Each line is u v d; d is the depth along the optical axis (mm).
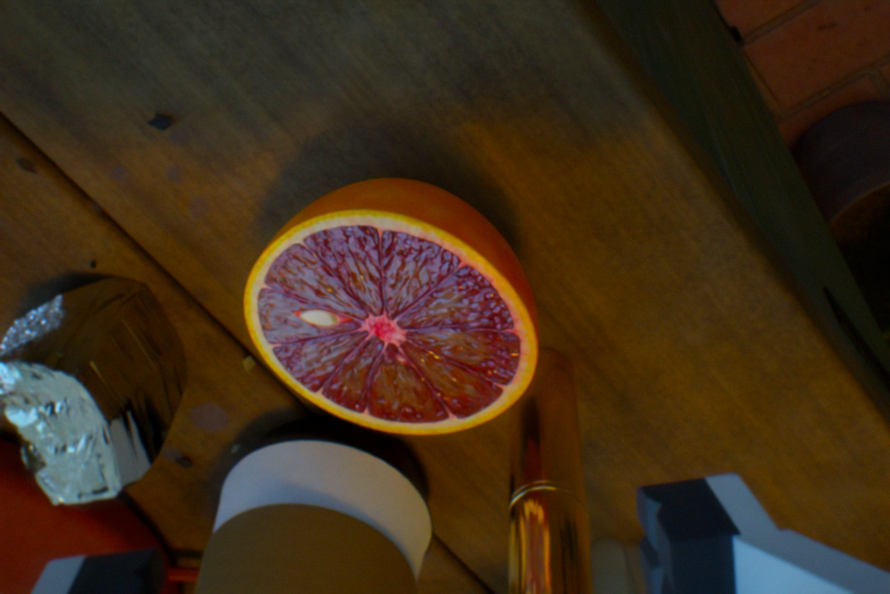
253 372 303
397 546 282
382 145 263
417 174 267
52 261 287
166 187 273
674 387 295
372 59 252
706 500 139
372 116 259
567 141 259
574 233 272
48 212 280
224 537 277
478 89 254
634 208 267
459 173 266
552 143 260
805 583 122
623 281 279
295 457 290
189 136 265
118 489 278
